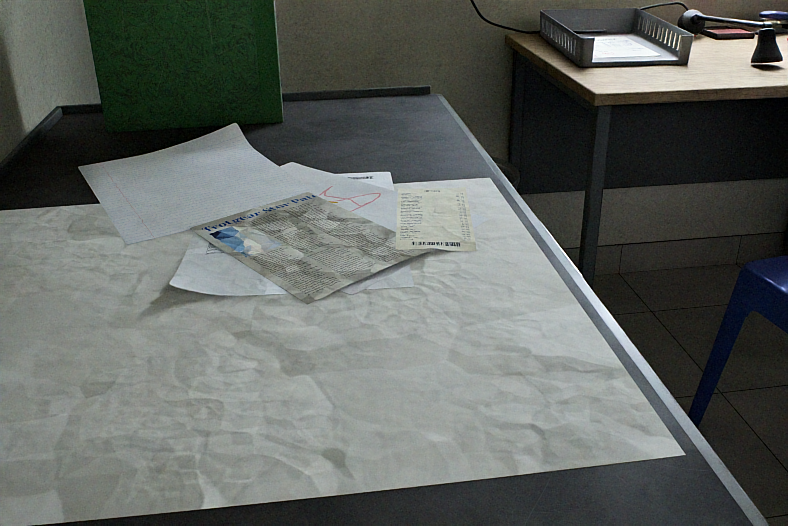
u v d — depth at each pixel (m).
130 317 0.629
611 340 0.586
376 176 0.918
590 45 1.637
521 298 0.647
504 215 0.806
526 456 0.469
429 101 1.228
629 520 0.420
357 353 0.576
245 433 0.494
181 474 0.459
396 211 0.818
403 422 0.501
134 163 0.979
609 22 1.957
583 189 2.238
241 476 0.457
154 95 1.092
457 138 1.050
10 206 0.856
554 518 0.423
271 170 0.941
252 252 0.732
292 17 1.956
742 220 2.407
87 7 1.028
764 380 1.890
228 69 1.091
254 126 1.119
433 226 0.781
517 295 0.651
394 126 1.106
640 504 0.431
